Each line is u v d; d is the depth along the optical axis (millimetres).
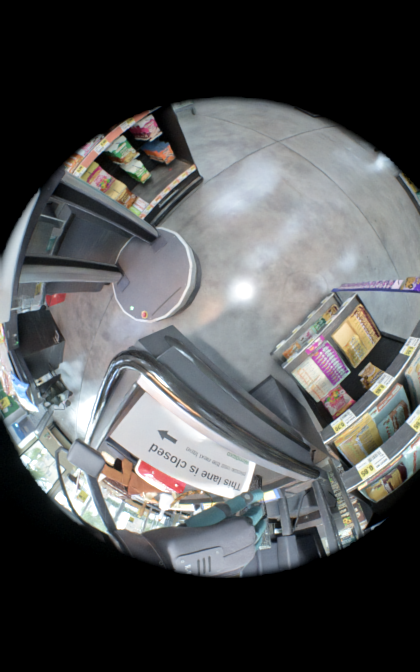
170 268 738
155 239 677
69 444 2319
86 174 208
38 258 211
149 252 716
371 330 607
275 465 238
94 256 655
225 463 220
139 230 528
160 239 687
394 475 110
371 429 242
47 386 921
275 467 240
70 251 456
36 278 227
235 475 211
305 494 306
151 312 811
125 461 272
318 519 250
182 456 192
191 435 225
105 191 387
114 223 381
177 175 608
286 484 263
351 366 689
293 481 258
